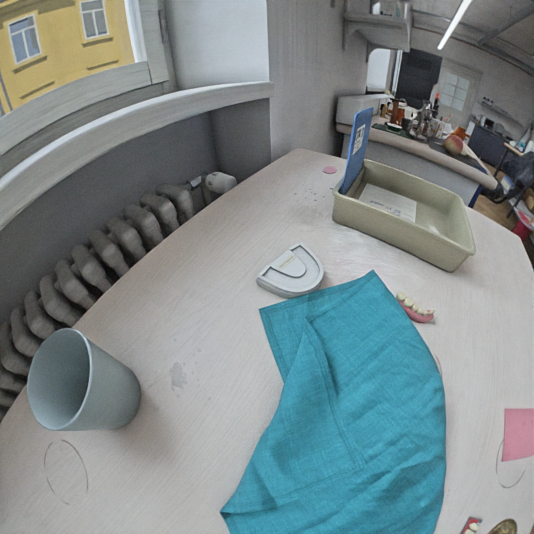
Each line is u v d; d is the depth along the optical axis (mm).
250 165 532
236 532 75
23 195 107
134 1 182
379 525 64
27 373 176
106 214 366
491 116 2780
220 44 307
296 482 100
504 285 206
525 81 1439
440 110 3668
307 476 104
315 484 98
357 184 344
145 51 295
